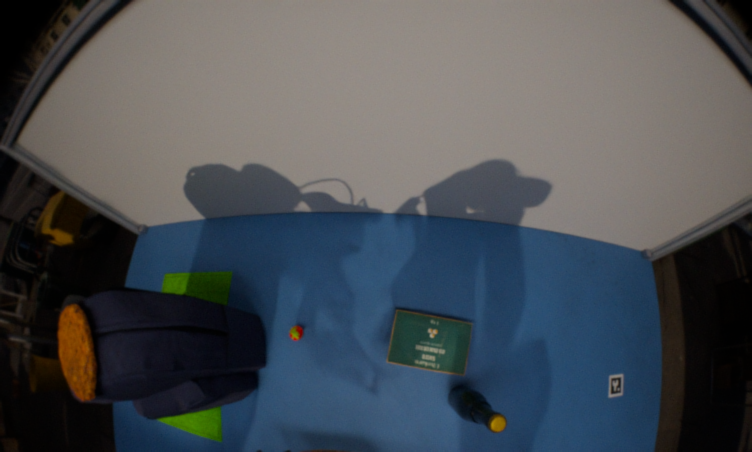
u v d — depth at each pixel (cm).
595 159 33.4
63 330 16.6
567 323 56.7
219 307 40.9
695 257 141.7
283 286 59.9
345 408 53.9
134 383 22.3
